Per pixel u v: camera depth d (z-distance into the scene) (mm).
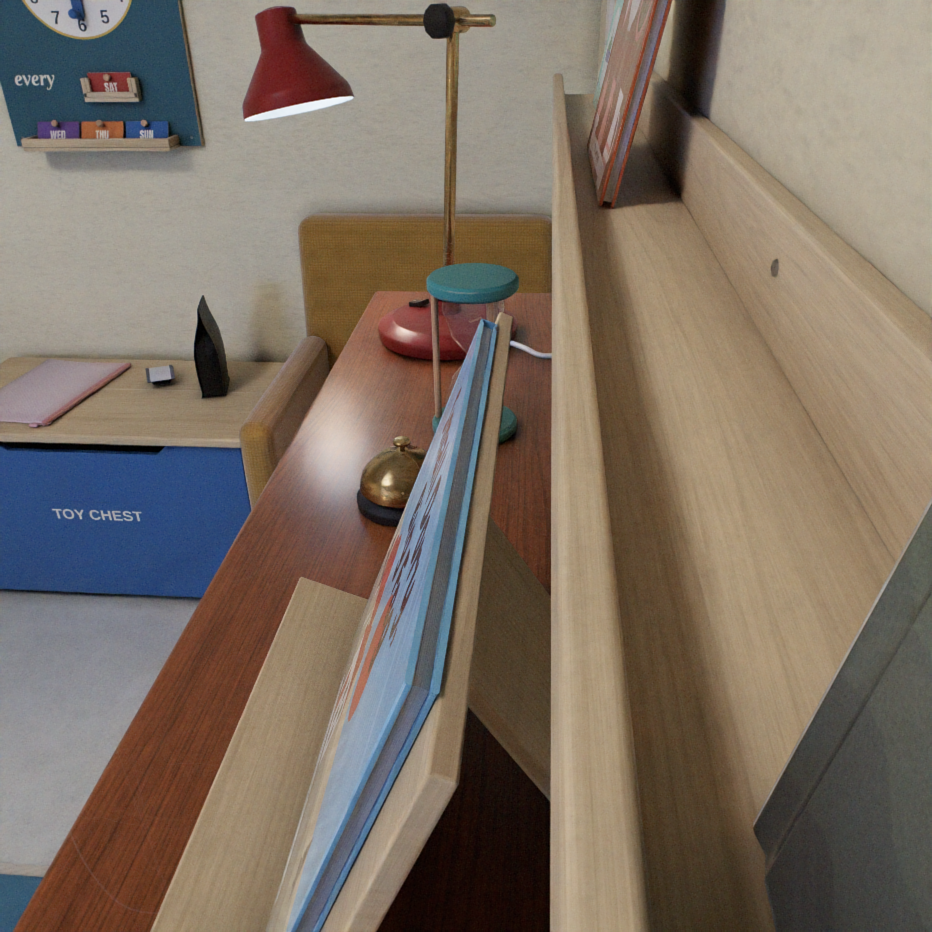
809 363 276
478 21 874
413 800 209
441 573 272
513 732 342
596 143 634
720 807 148
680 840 142
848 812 113
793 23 348
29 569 2033
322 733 494
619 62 593
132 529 1946
